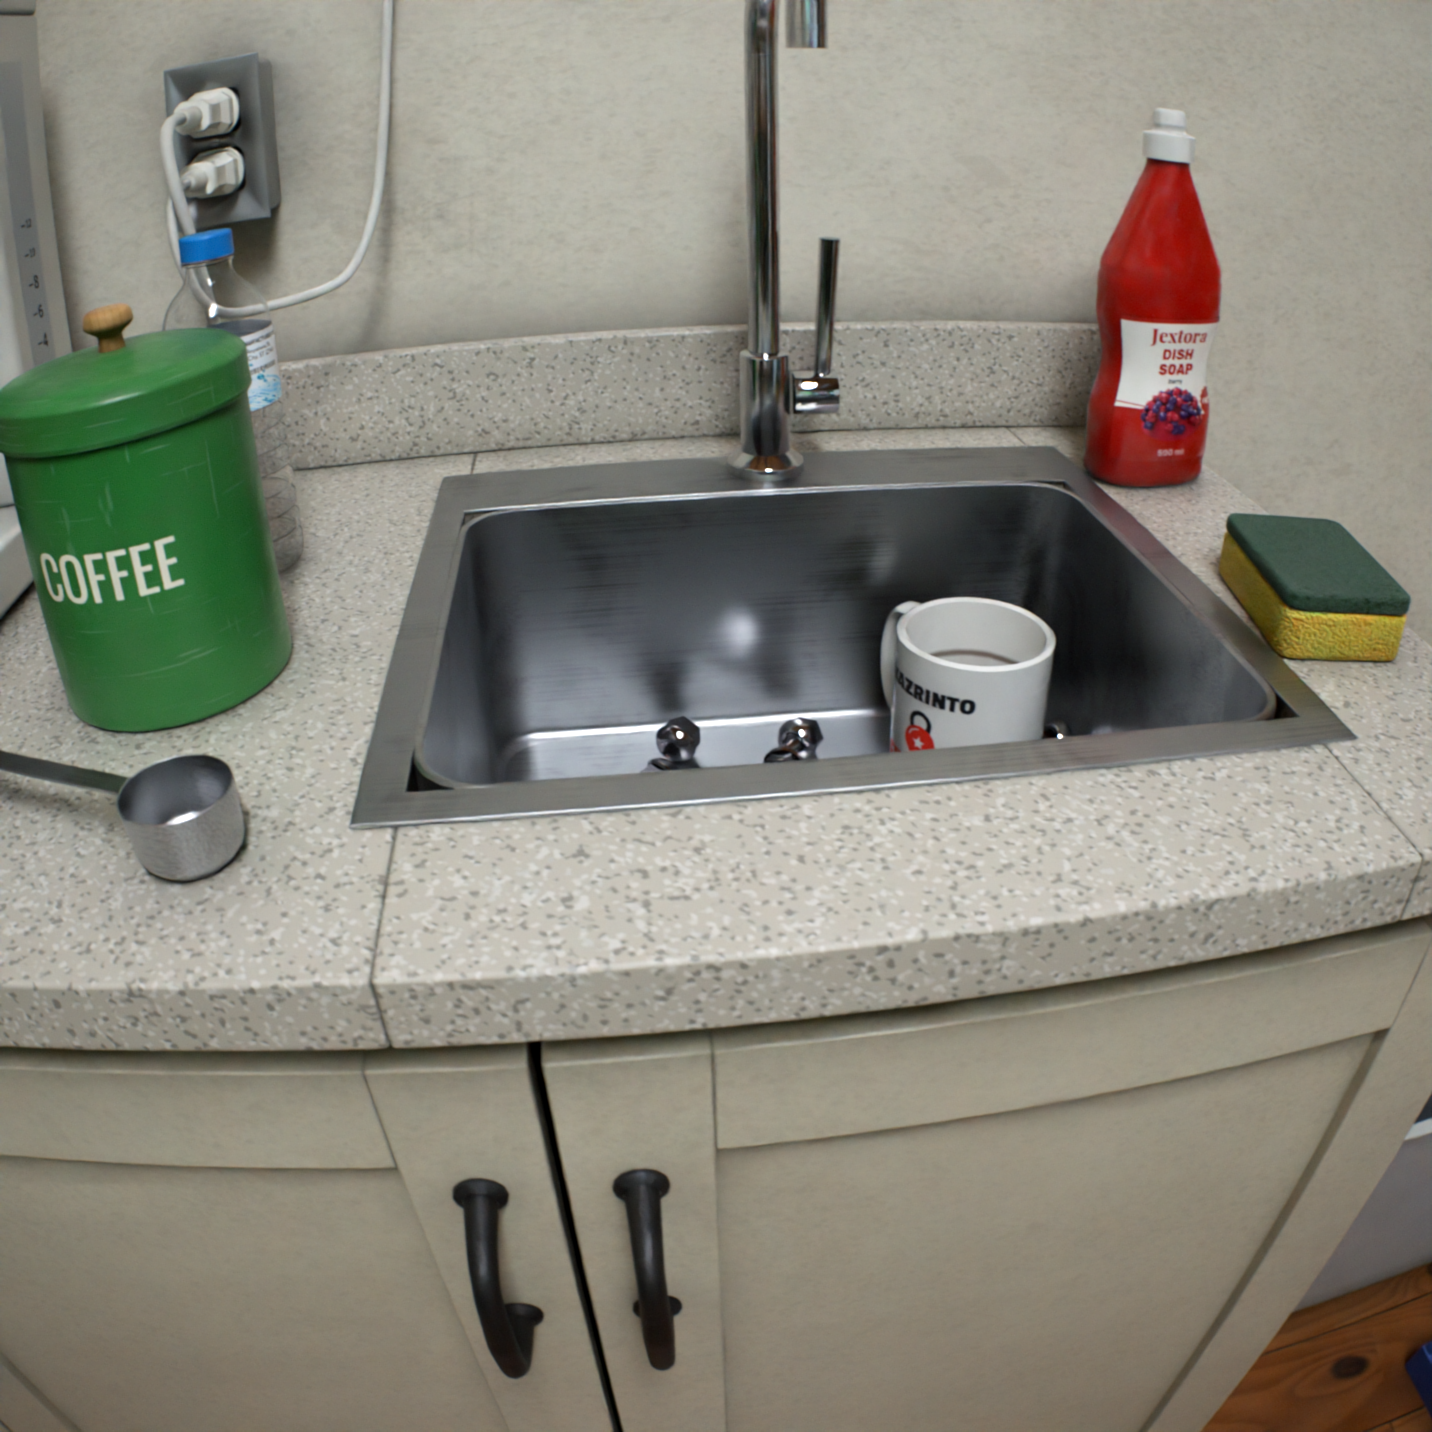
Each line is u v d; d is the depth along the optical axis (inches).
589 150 25.85
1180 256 22.71
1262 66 25.82
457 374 26.96
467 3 23.54
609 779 15.66
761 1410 21.16
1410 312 29.87
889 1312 19.33
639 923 13.26
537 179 26.06
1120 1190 18.16
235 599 17.02
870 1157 16.55
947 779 15.51
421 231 26.34
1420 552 34.30
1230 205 27.90
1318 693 17.38
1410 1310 39.46
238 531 16.79
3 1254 16.48
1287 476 32.36
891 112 26.07
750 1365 19.89
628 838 14.66
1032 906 13.31
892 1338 19.95
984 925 13.07
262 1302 17.43
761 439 25.33
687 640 26.51
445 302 27.35
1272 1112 17.70
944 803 15.16
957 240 27.94
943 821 14.82
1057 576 26.06
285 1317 17.73
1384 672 17.94
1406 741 16.05
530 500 24.81
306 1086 14.11
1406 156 27.27
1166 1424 24.97
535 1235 16.25
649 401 27.91
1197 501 24.79
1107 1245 19.17
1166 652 21.04
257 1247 16.50
